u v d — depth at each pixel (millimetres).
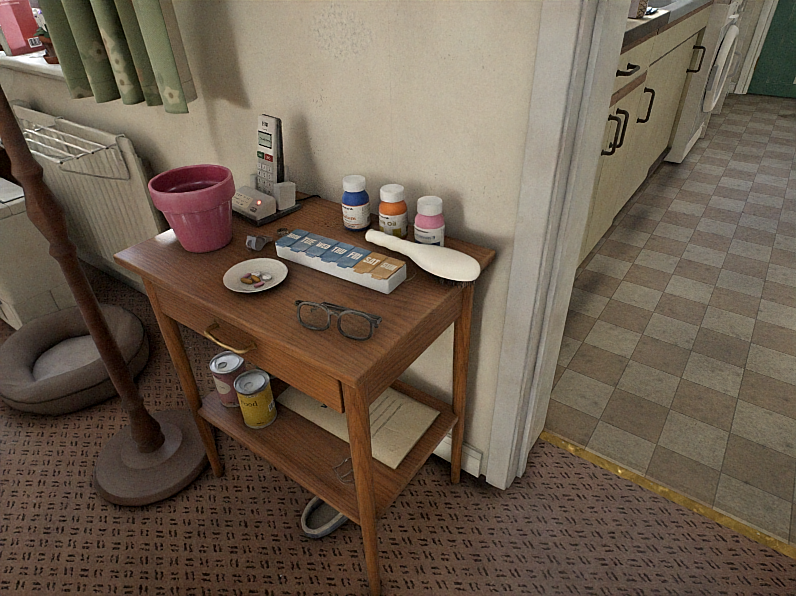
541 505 1226
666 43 1940
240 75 1120
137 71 1044
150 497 1234
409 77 877
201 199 856
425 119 898
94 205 1708
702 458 1323
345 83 963
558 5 678
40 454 1385
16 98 1875
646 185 2766
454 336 1016
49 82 1662
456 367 1055
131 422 1258
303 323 745
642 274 2044
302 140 1104
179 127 1352
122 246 1724
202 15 1100
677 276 2026
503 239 923
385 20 852
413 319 758
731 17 2571
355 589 1077
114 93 1127
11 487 1302
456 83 831
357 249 872
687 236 2291
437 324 895
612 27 796
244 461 1351
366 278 820
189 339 1776
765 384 1533
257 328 749
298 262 895
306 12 937
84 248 1956
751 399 1485
